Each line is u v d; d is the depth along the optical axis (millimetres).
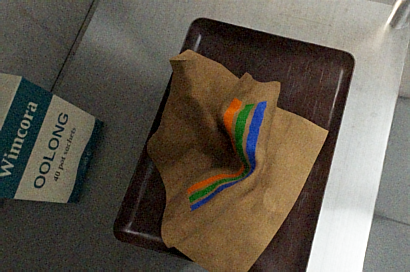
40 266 428
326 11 519
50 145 382
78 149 431
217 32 494
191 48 486
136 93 486
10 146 330
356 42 505
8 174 333
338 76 480
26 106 340
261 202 434
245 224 407
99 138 469
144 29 511
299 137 449
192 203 369
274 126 459
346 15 517
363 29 511
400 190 689
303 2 523
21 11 448
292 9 520
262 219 418
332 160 432
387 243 664
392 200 684
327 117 465
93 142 459
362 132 470
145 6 521
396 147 712
